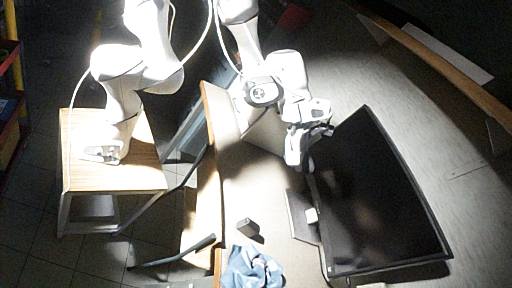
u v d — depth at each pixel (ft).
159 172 2.450
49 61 7.039
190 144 4.700
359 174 1.157
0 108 3.926
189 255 2.735
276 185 2.161
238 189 2.153
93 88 6.160
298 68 1.003
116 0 4.851
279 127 2.058
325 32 1.810
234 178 2.227
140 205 2.931
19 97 4.216
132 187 2.362
